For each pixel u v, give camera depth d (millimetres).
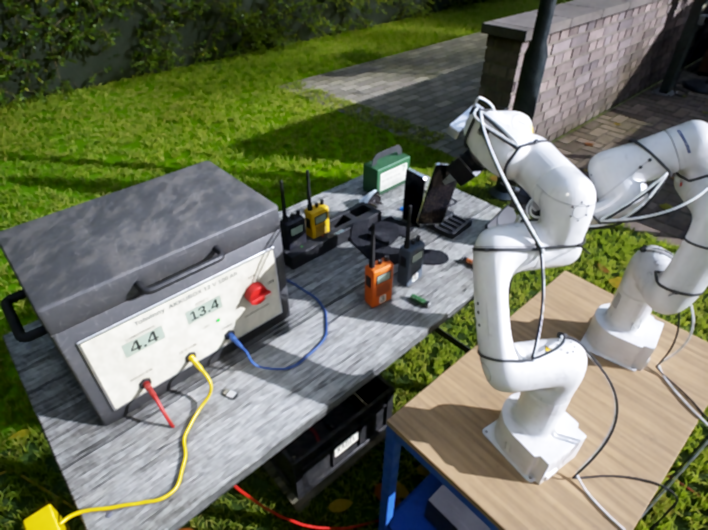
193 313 836
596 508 823
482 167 942
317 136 3663
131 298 741
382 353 957
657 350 1110
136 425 828
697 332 2017
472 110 910
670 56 4643
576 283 1305
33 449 1601
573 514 815
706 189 770
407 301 1080
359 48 5792
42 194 2965
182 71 5105
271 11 5164
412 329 1010
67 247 764
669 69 4348
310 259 1199
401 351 972
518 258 718
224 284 855
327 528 1313
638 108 4176
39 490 1489
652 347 1020
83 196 2948
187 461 775
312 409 853
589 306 1231
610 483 858
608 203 844
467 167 932
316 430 1592
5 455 1584
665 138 804
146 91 4571
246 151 3479
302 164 3281
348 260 1203
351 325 1020
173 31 4788
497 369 732
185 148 3504
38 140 3628
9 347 974
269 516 1425
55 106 4270
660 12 3908
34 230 805
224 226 811
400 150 1481
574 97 3507
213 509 1423
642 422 957
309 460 1351
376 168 1411
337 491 1485
